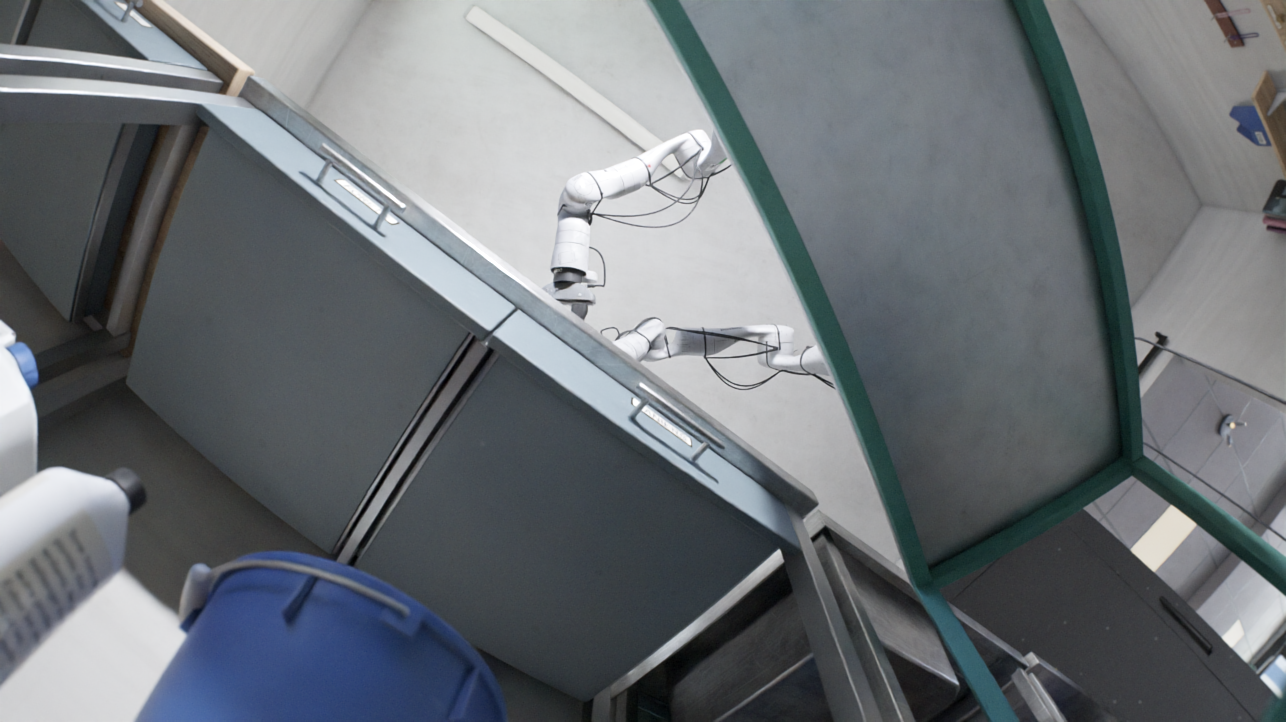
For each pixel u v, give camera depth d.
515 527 0.690
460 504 0.680
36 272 0.570
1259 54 1.144
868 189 0.587
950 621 0.656
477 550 0.705
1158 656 1.281
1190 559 3.022
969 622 0.912
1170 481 0.601
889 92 0.550
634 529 0.689
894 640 0.720
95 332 0.650
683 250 2.301
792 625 0.768
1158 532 2.900
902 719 0.469
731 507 0.658
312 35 1.753
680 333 1.287
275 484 0.679
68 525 0.197
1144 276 2.290
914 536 0.708
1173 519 2.869
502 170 2.190
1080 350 0.647
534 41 2.015
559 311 0.710
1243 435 2.656
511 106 2.103
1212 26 1.268
